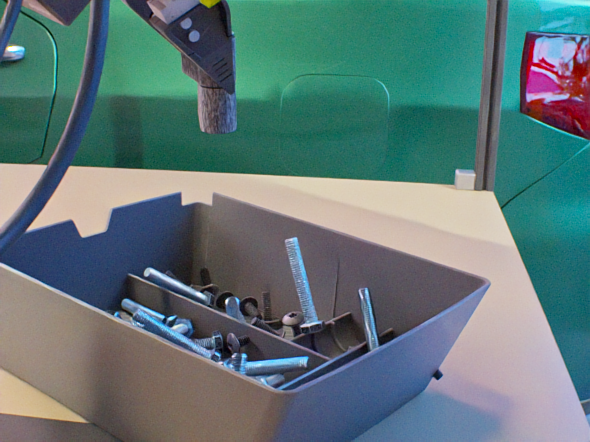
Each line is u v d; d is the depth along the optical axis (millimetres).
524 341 554
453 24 1233
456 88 1247
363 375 380
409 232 759
